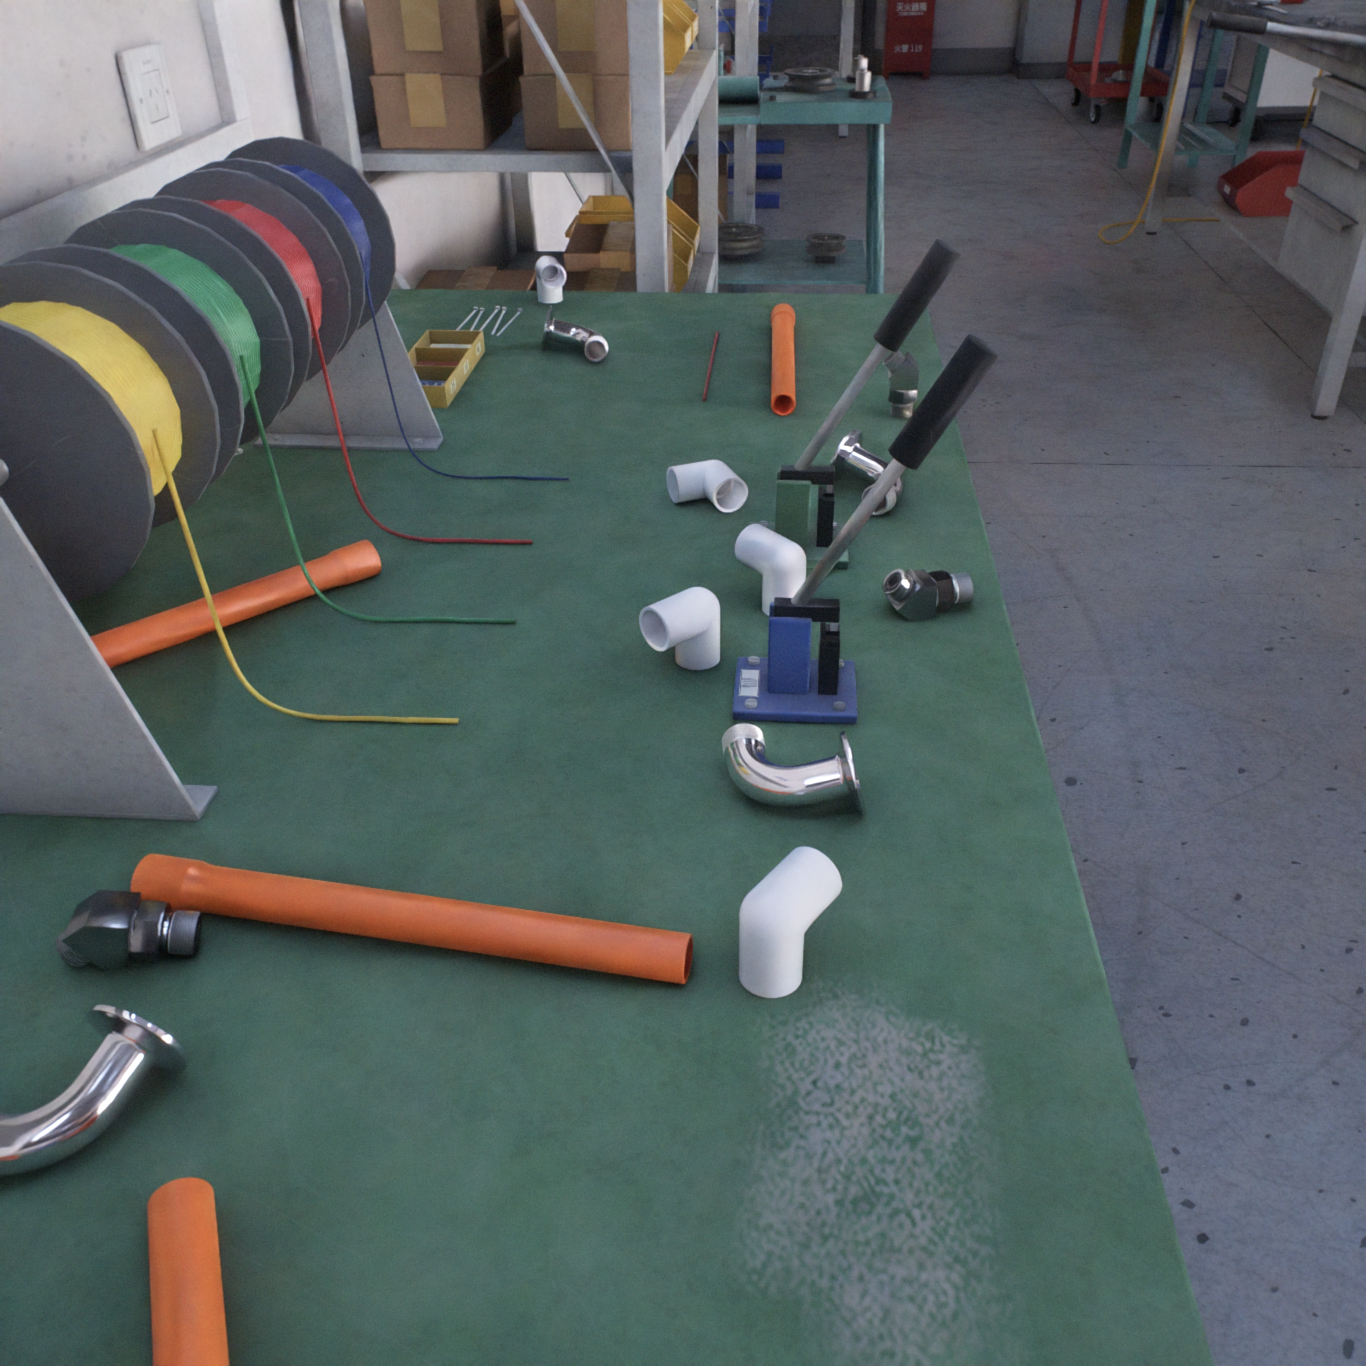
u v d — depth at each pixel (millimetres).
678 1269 515
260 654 922
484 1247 524
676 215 2774
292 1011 633
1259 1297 1352
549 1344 490
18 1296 512
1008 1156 557
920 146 6757
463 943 652
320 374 1235
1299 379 3684
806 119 3146
